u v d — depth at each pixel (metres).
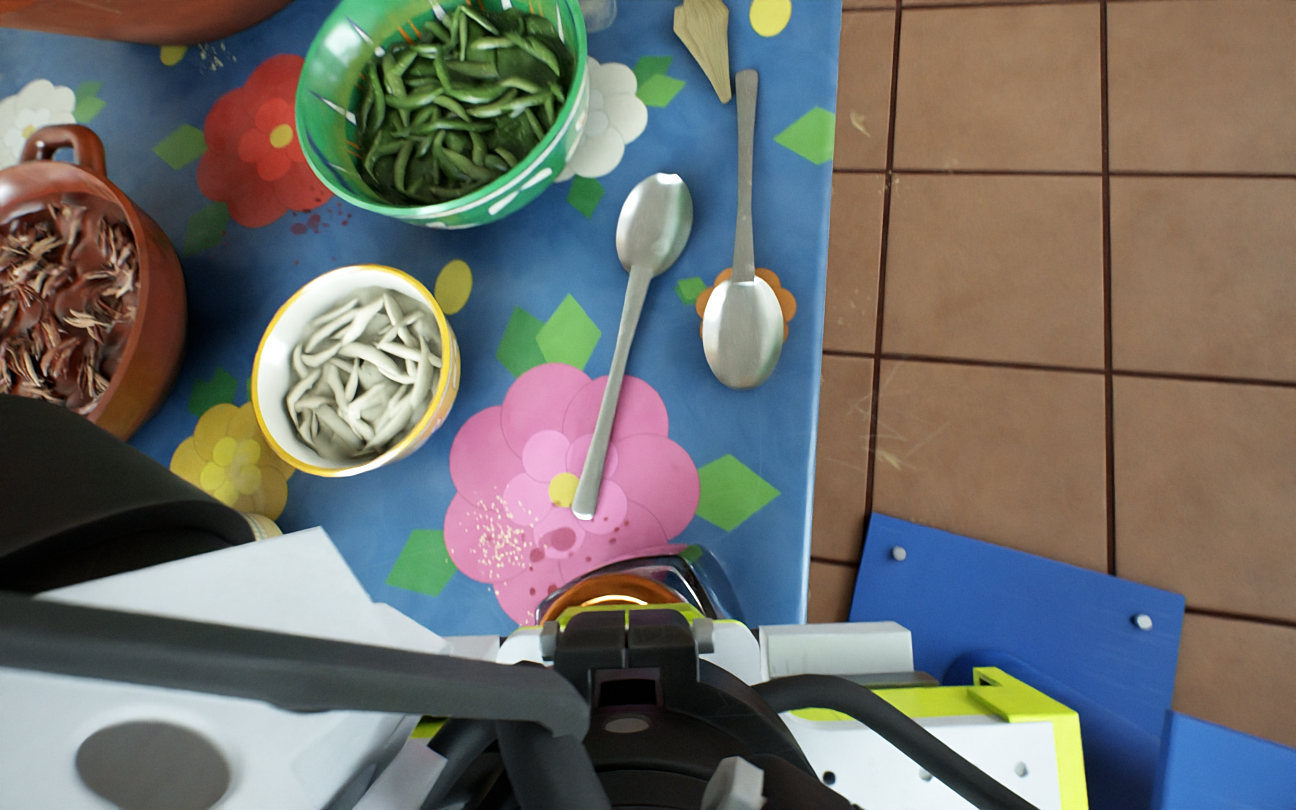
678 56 0.383
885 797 0.133
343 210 0.404
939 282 1.083
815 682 0.116
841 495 1.035
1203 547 0.925
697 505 0.321
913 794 0.133
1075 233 1.059
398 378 0.333
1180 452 0.958
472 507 0.344
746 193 0.345
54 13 0.350
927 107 1.157
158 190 0.438
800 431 0.320
